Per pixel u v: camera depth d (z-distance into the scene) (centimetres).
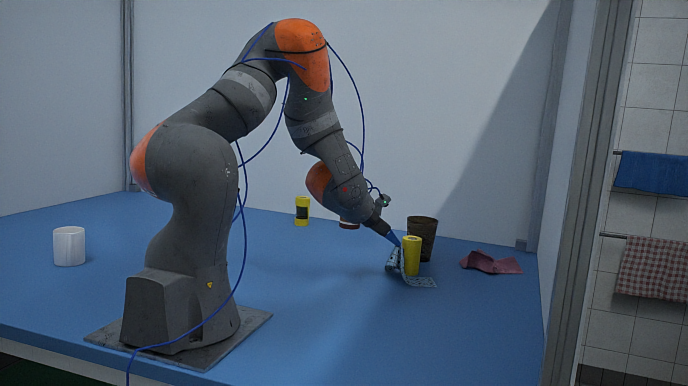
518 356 116.4
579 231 74.9
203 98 115.7
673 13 234.6
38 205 212.0
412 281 158.1
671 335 255.2
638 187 242.2
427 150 209.3
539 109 193.7
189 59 237.6
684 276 241.9
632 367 263.2
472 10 195.9
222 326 112.3
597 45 69.7
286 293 142.8
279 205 234.4
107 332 112.3
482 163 203.3
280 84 225.2
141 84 247.9
